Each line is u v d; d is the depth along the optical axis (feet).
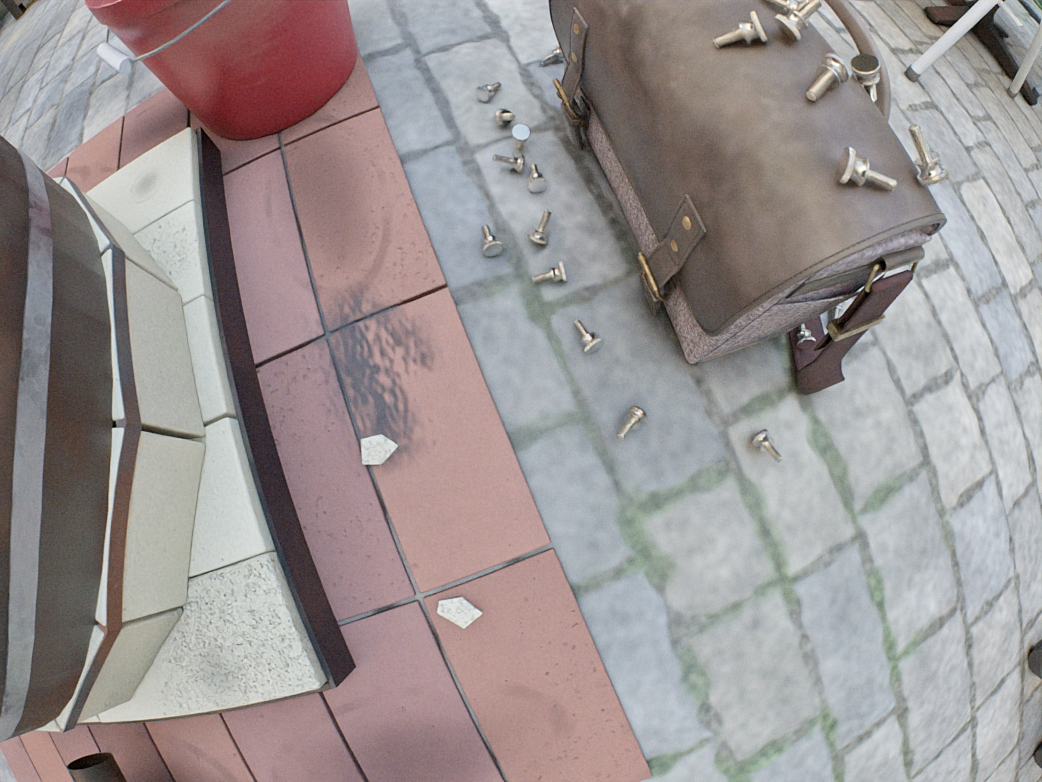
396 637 1.220
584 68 1.155
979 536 1.285
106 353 0.815
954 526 1.306
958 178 1.653
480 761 1.137
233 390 1.203
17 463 0.523
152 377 0.959
